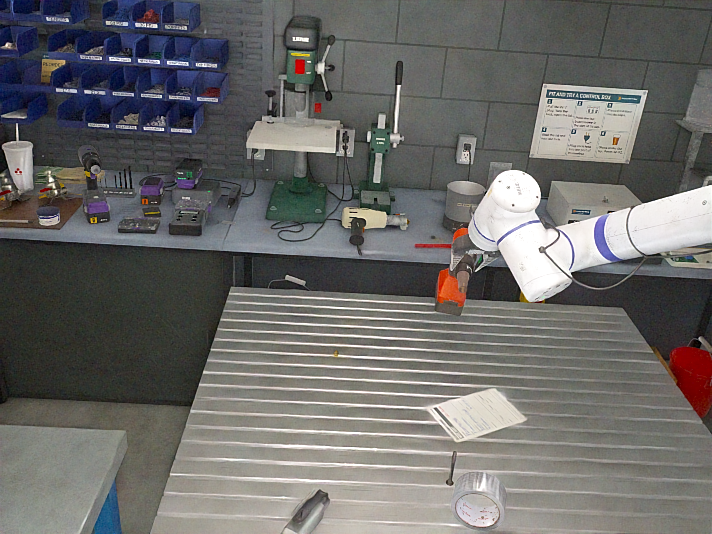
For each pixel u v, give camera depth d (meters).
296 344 1.929
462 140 2.781
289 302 2.126
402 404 1.710
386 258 2.356
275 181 2.897
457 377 1.828
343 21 2.615
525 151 2.853
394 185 2.922
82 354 2.681
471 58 2.679
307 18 2.494
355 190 2.795
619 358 1.964
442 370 1.853
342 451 1.544
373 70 2.700
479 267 1.662
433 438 1.612
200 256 2.484
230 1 2.571
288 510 1.380
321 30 2.505
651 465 1.569
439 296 1.787
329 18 2.610
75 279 2.527
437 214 2.682
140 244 2.331
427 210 2.713
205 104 2.762
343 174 2.739
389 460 1.528
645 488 1.502
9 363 2.701
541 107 2.763
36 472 1.207
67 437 1.291
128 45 2.632
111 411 2.735
